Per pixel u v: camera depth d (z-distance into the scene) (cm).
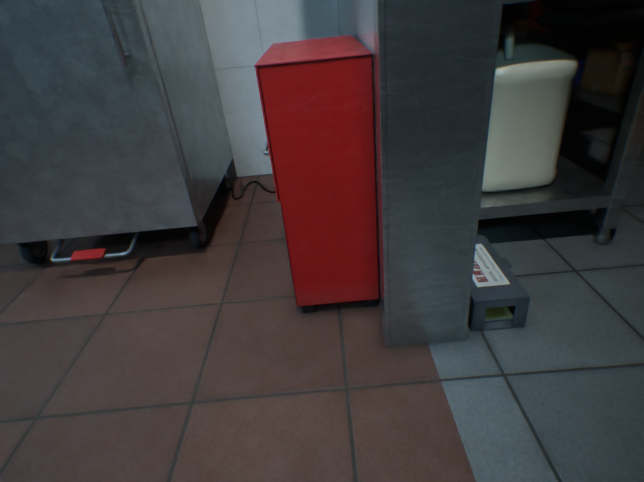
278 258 122.0
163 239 139.1
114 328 101.2
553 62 96.9
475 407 73.3
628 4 266.4
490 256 98.2
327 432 71.6
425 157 66.7
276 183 81.4
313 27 155.6
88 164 106.6
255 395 79.8
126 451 72.3
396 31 57.5
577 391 74.3
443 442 68.2
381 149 65.8
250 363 87.0
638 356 79.8
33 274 127.1
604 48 238.8
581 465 63.3
